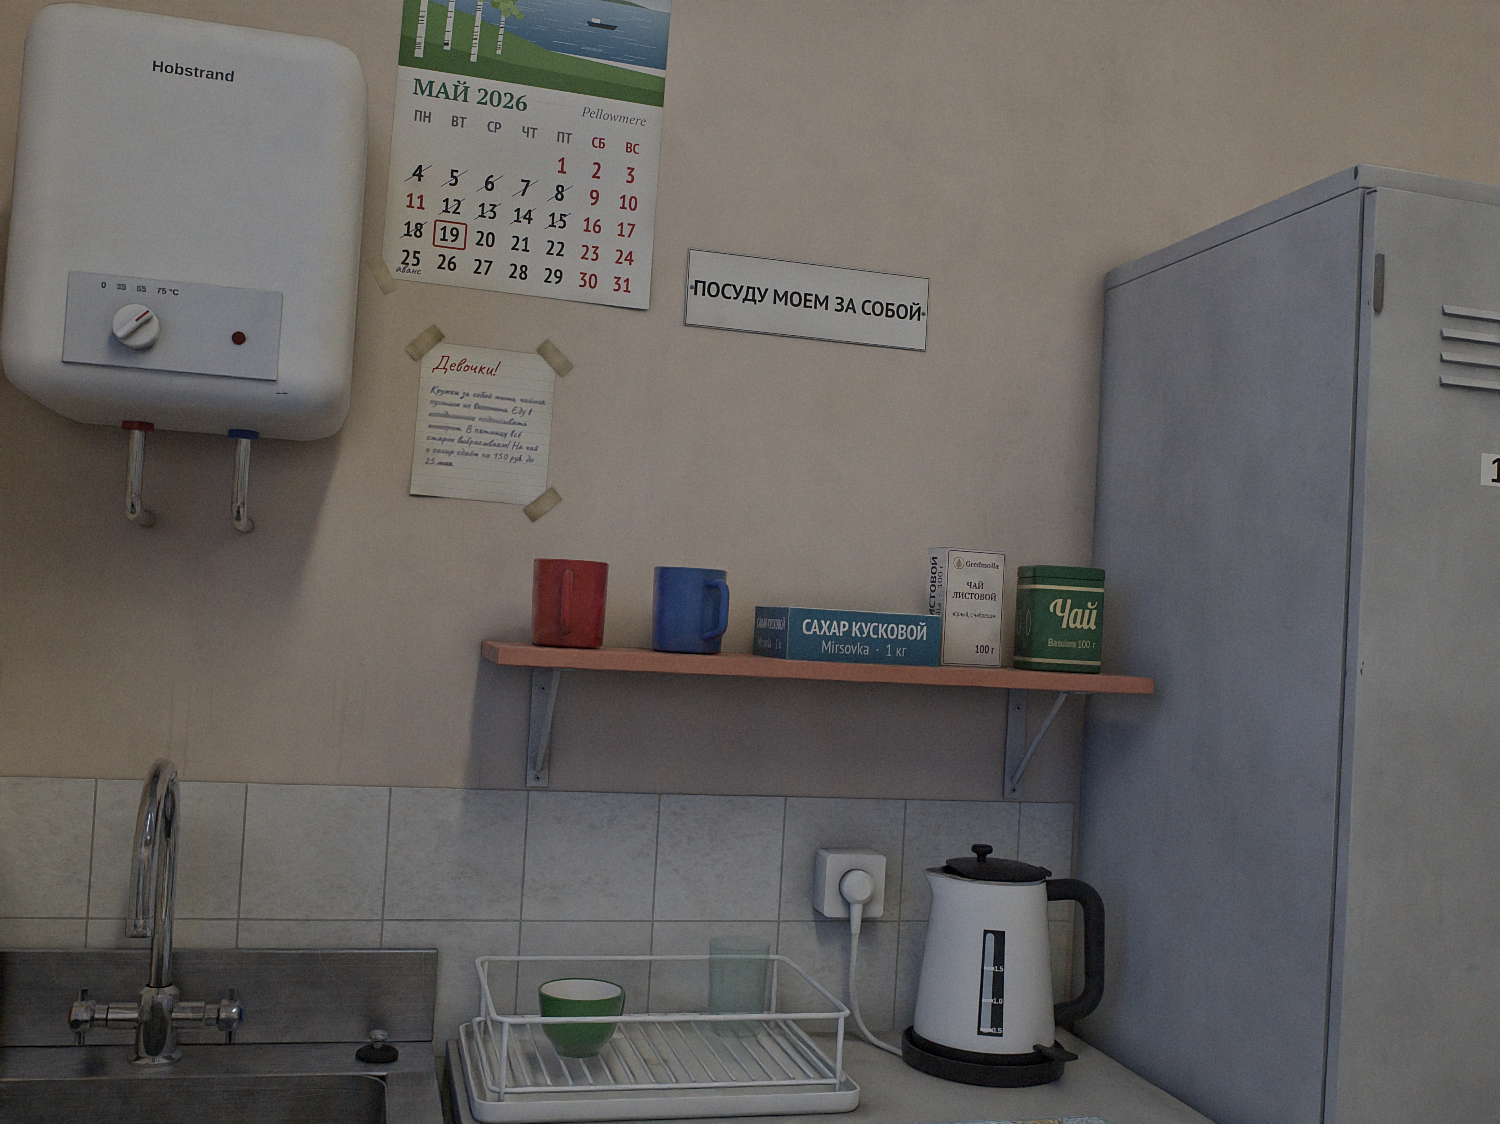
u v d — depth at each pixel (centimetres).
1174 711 157.6
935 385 173.1
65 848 147.1
